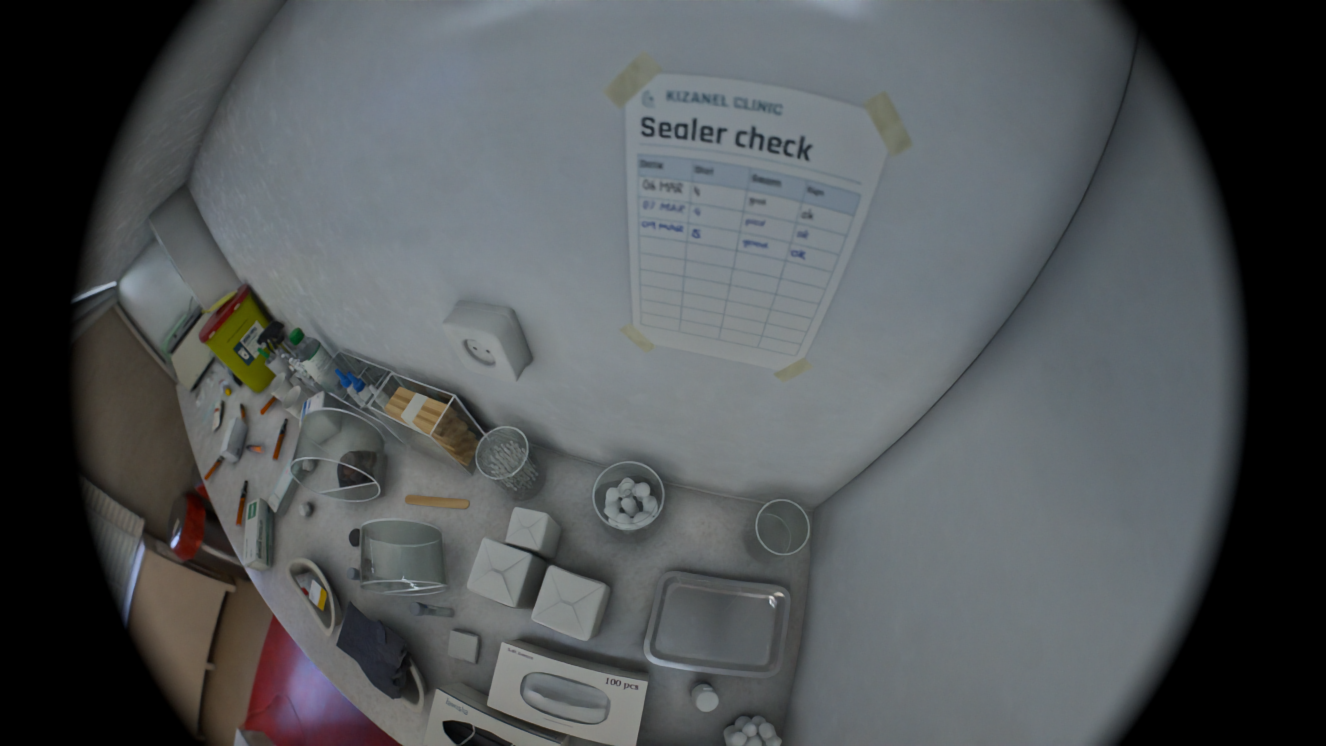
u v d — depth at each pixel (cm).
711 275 22.6
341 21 9.2
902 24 7.8
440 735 21.3
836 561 36.8
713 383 31.8
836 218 17.0
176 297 52.3
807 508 50.6
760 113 13.9
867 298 20.4
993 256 14.3
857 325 22.3
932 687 12.6
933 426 25.1
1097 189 6.8
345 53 11.5
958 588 15.4
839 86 11.5
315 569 33.9
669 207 19.5
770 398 31.3
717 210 18.8
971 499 17.6
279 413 57.5
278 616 27.3
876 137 12.7
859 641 24.5
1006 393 16.3
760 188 17.1
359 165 20.2
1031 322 14.2
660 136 16.2
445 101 15.7
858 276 19.4
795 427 33.9
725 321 25.5
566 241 23.5
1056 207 9.8
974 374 20.4
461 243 25.7
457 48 12.7
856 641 25.0
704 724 30.0
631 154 17.3
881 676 18.5
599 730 25.8
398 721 23.8
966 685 9.9
